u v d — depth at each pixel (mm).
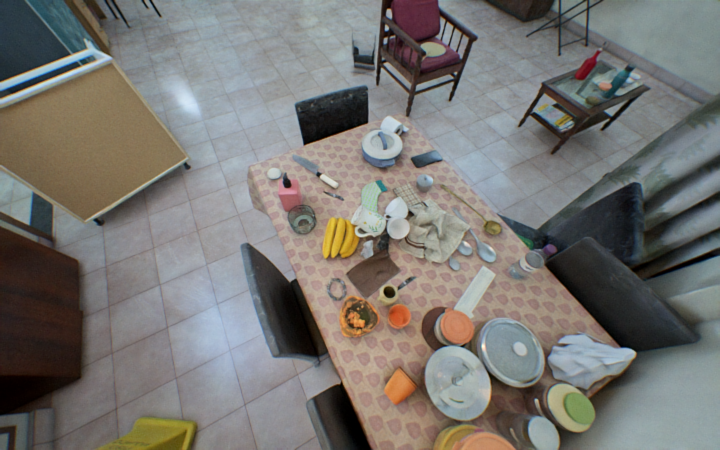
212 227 1989
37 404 1432
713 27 2579
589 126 2392
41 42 1929
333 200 1213
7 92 2113
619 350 787
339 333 931
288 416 1423
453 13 3768
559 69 3107
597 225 1133
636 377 918
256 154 2363
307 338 1108
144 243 1915
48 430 1353
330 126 1428
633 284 865
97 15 3492
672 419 668
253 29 3458
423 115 2661
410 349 909
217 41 3297
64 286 1622
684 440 597
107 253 1872
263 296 833
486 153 2413
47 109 1447
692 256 1083
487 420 813
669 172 1038
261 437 1377
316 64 3080
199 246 1910
